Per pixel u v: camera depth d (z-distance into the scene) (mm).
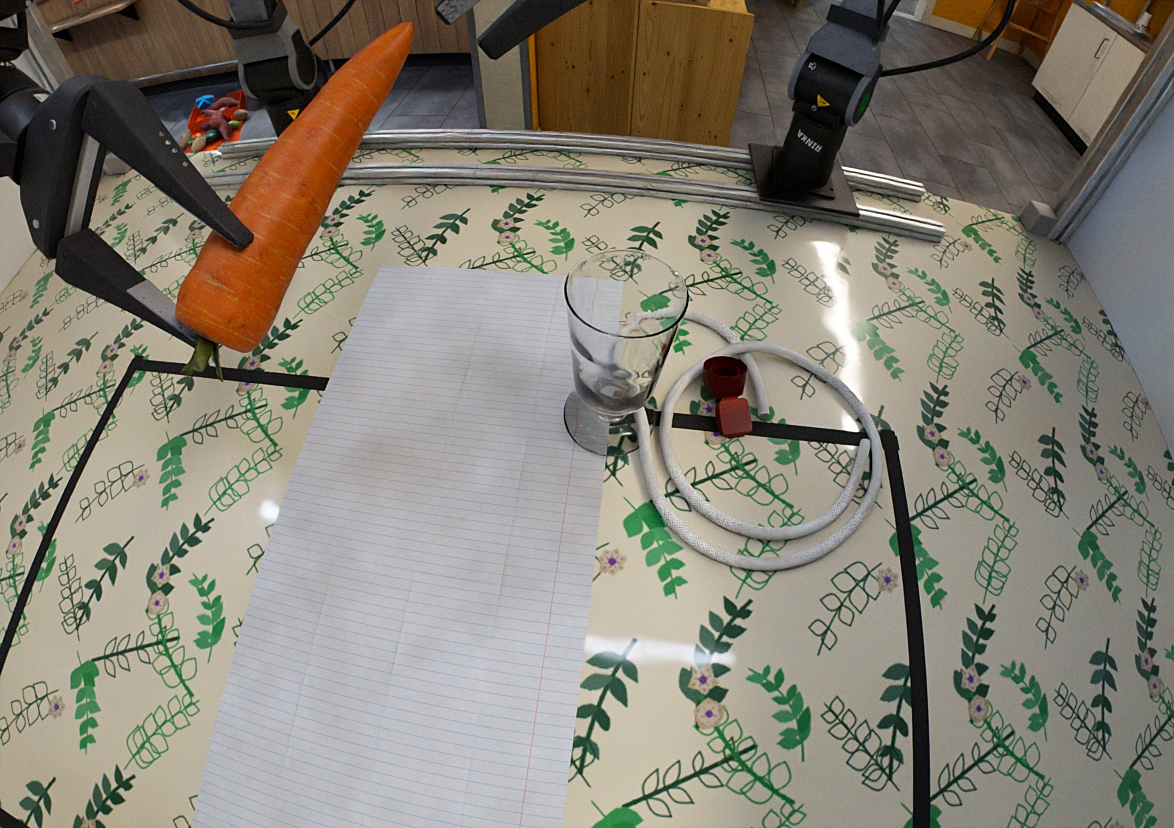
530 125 1855
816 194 584
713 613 365
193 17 2285
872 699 324
